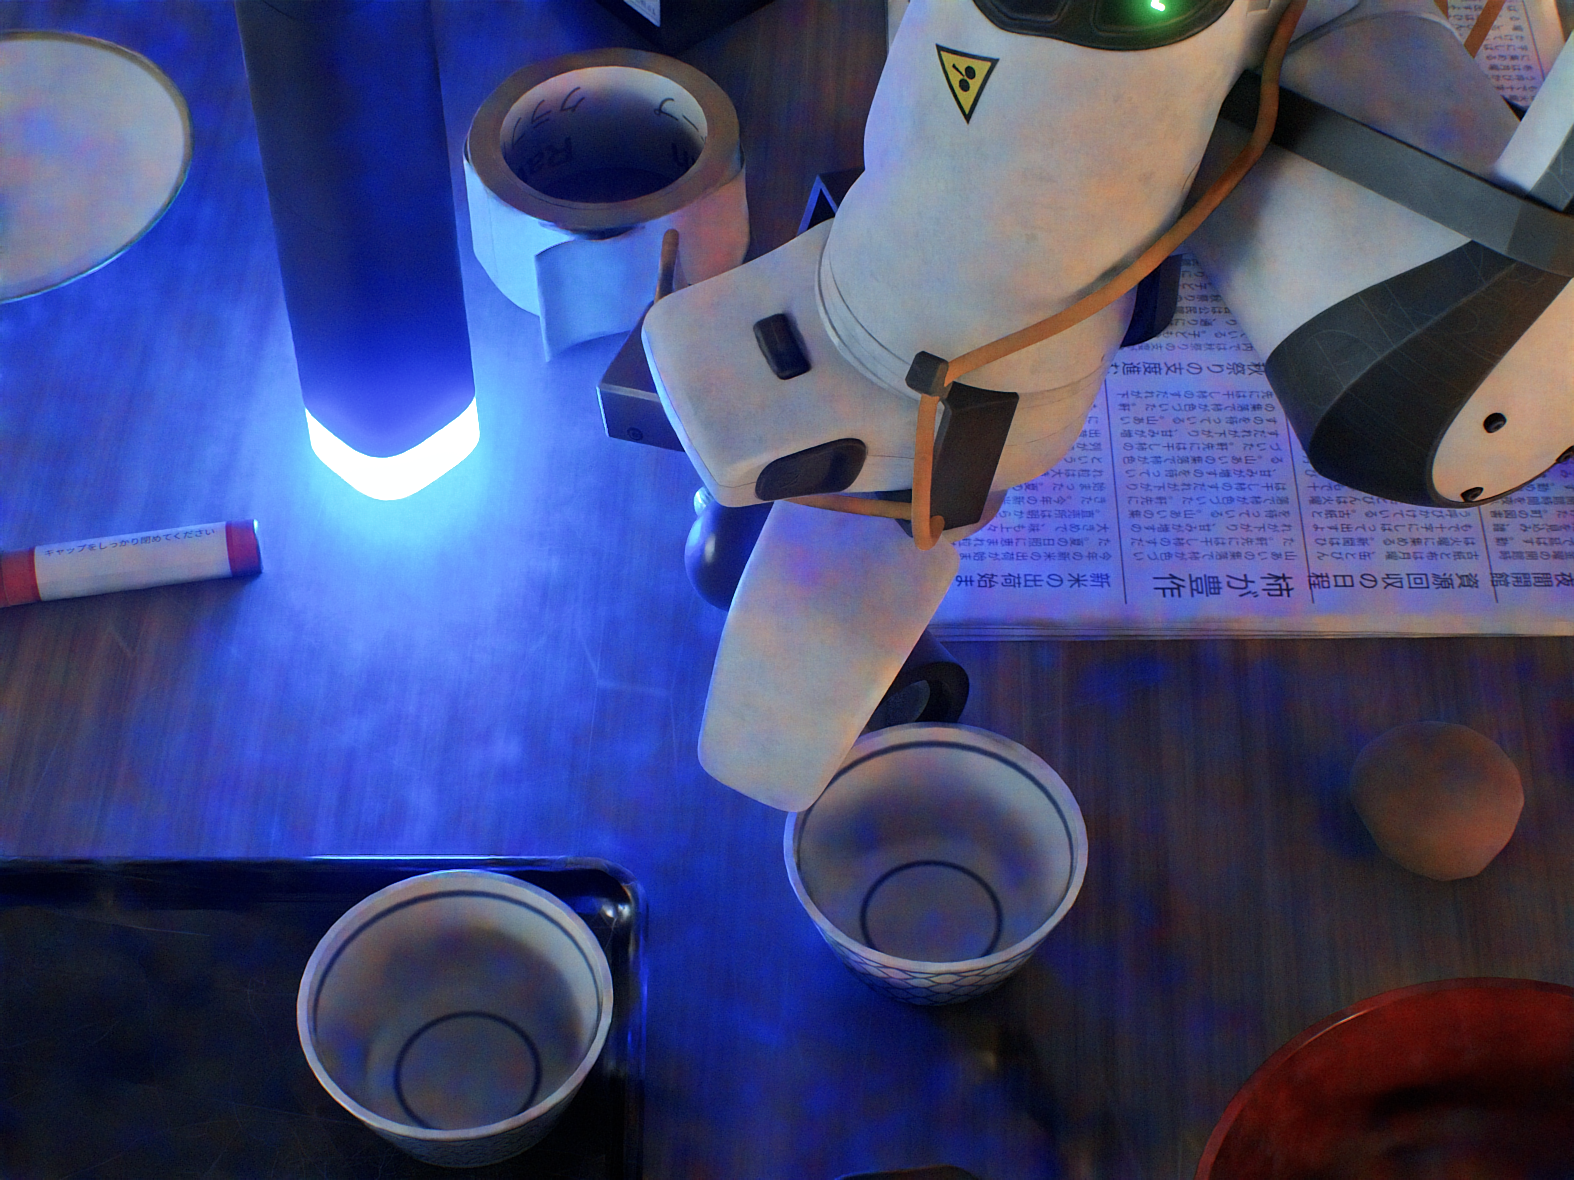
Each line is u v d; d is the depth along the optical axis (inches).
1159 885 37.88
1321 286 30.35
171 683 40.08
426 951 35.63
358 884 37.21
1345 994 36.78
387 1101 35.05
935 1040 36.43
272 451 42.82
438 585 41.17
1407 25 31.29
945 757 37.07
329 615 40.84
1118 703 39.78
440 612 40.86
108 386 43.69
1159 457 42.51
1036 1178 35.17
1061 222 30.04
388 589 41.13
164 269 45.29
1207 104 29.63
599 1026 33.82
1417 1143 34.68
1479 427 30.00
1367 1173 34.46
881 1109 35.80
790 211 45.99
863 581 33.97
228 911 37.32
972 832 37.54
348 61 36.16
